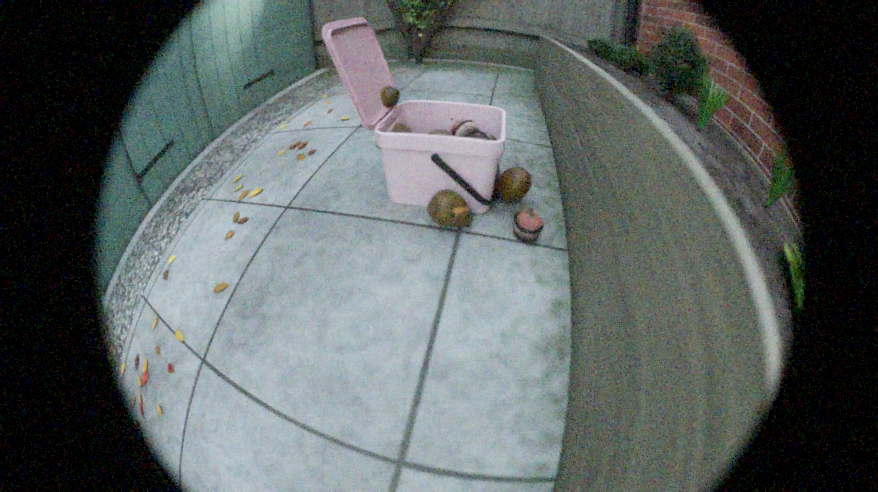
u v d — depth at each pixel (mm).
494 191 625
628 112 285
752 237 159
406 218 607
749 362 67
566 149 644
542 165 763
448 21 1440
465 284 506
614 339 281
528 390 382
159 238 570
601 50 915
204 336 390
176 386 296
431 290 496
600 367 296
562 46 685
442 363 413
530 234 542
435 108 611
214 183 748
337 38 358
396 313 466
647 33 890
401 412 360
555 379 391
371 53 472
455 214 541
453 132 602
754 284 81
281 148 855
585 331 379
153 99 445
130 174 477
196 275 486
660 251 215
